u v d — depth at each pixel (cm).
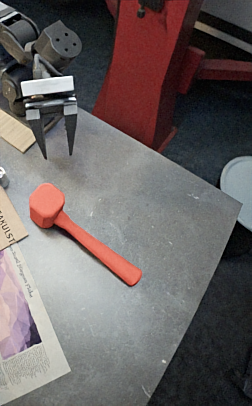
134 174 66.1
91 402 39.9
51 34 45.2
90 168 66.9
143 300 49.6
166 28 108.7
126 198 62.3
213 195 62.8
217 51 242.5
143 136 164.6
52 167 67.0
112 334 46.2
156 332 46.3
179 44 116.0
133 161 68.2
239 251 121.3
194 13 109.1
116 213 60.2
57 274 52.5
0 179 60.6
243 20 150.6
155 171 66.6
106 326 47.0
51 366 43.0
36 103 50.5
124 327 46.9
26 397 40.1
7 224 57.1
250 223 102.1
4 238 55.8
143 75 133.8
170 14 103.3
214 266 53.2
